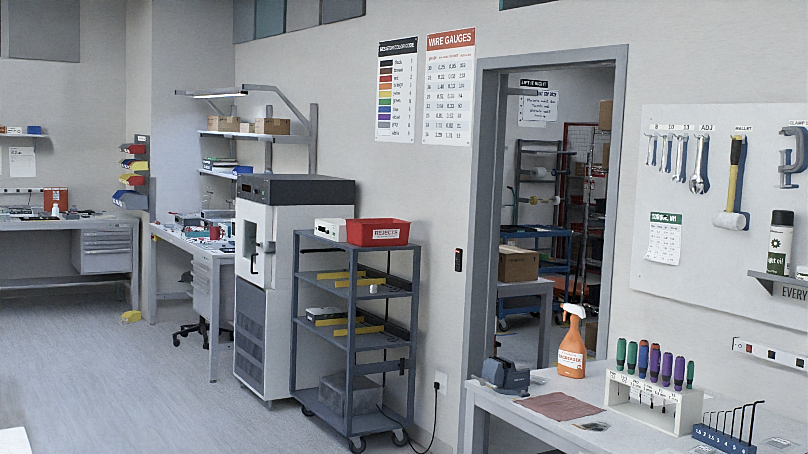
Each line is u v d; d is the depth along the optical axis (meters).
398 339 4.496
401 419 4.560
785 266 2.522
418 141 4.559
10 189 7.320
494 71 4.046
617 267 3.257
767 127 2.639
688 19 2.930
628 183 3.197
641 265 3.118
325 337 4.508
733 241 2.759
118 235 7.163
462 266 4.206
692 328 2.941
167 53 6.928
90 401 5.077
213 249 5.642
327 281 4.639
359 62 5.162
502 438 4.742
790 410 2.611
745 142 2.710
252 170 6.399
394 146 4.795
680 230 2.950
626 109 3.199
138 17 7.252
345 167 5.364
